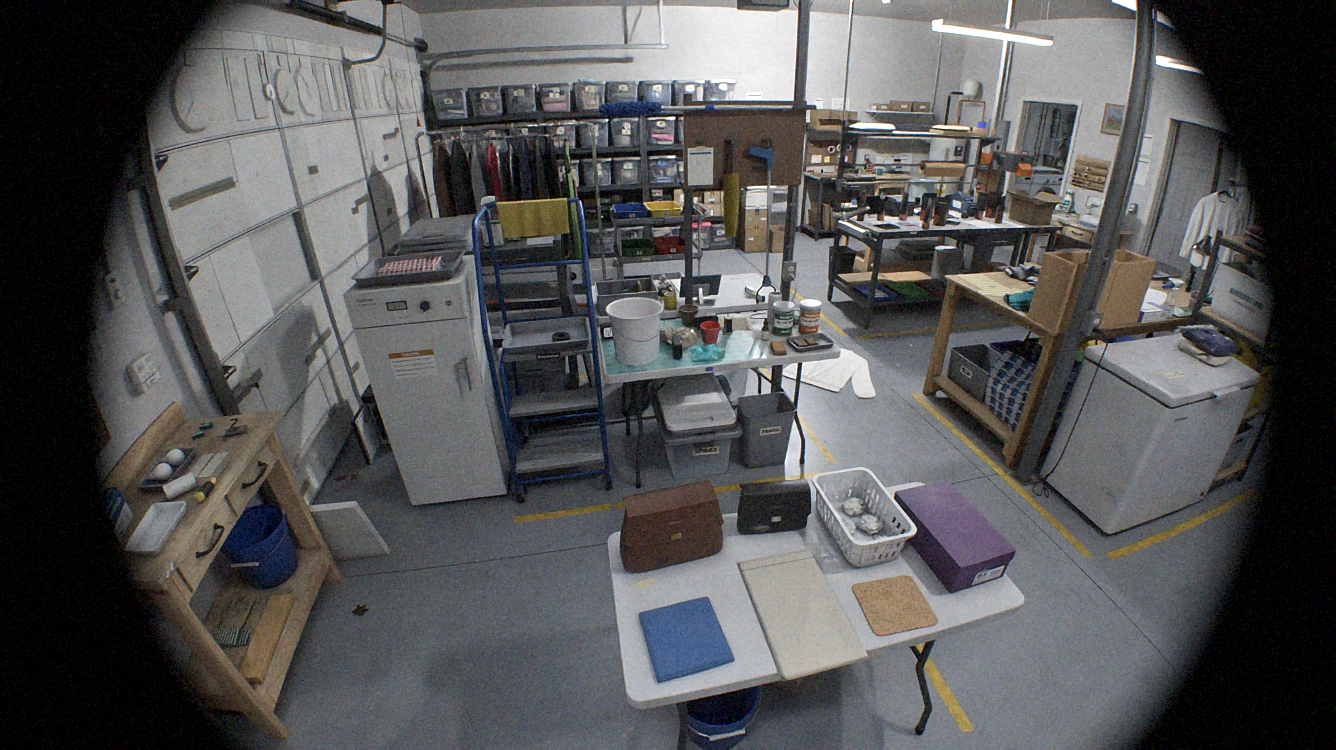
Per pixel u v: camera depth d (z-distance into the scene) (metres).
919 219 4.673
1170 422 2.033
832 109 7.171
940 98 7.453
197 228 1.908
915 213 4.818
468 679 1.848
